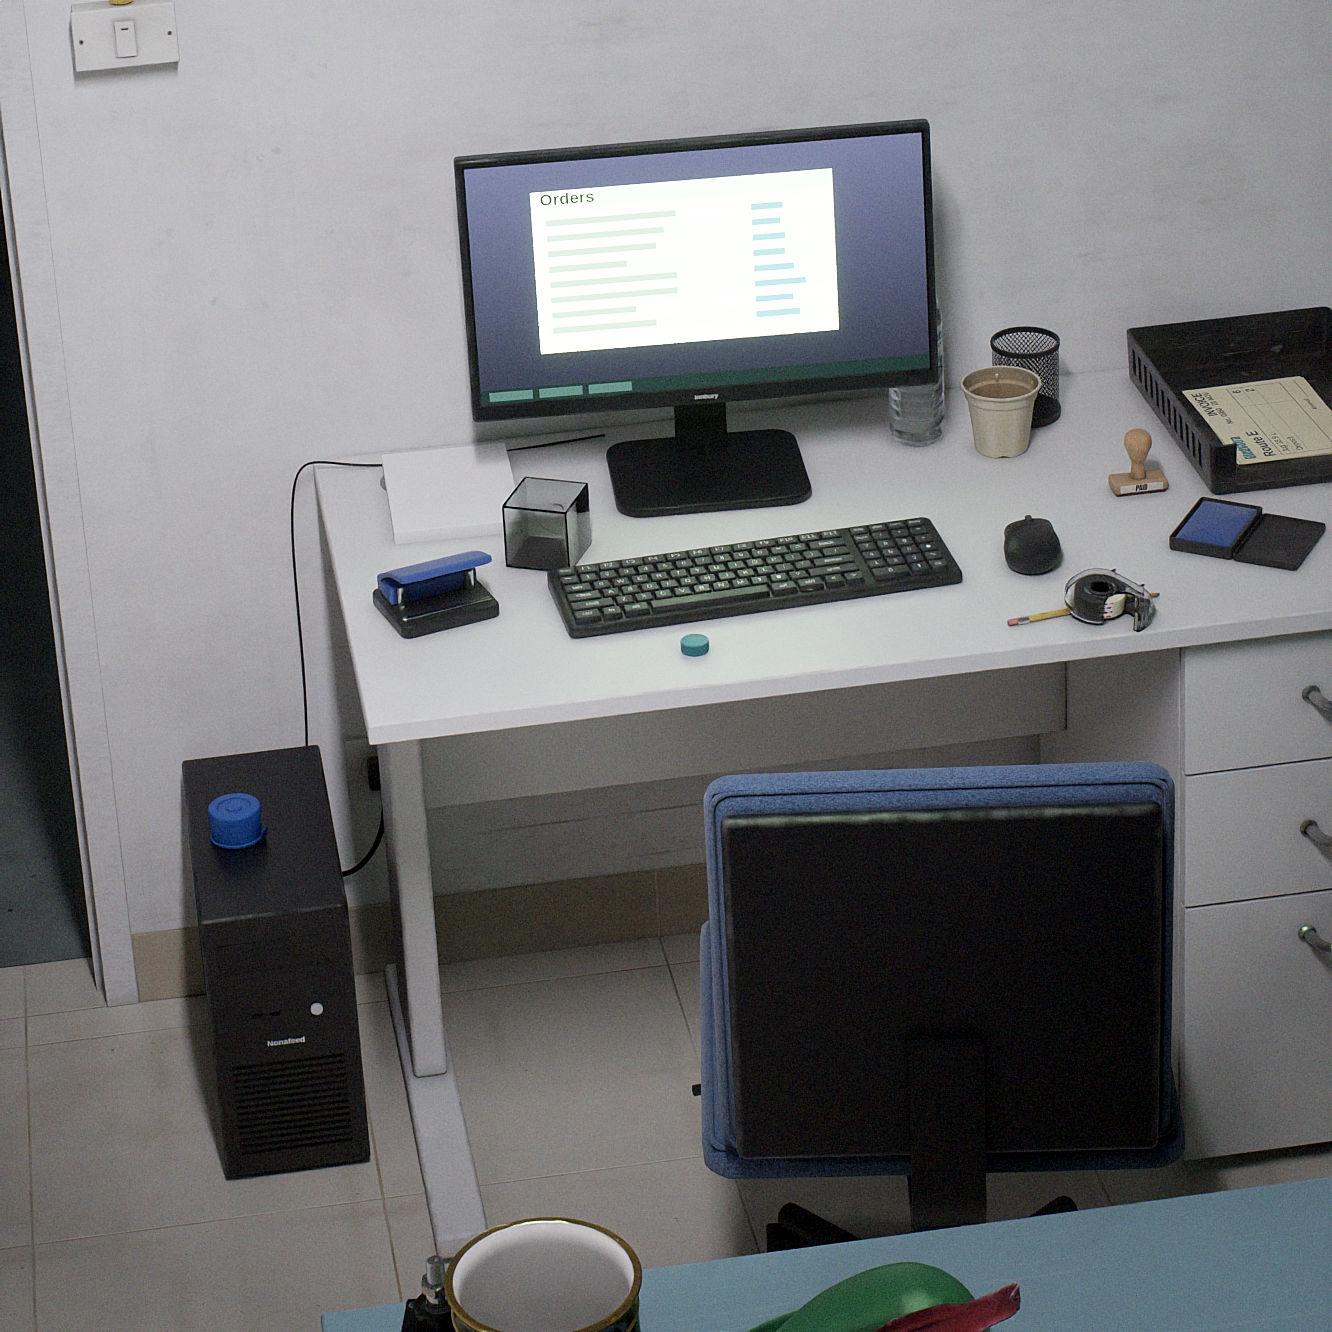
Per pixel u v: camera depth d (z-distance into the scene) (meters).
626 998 4.782
